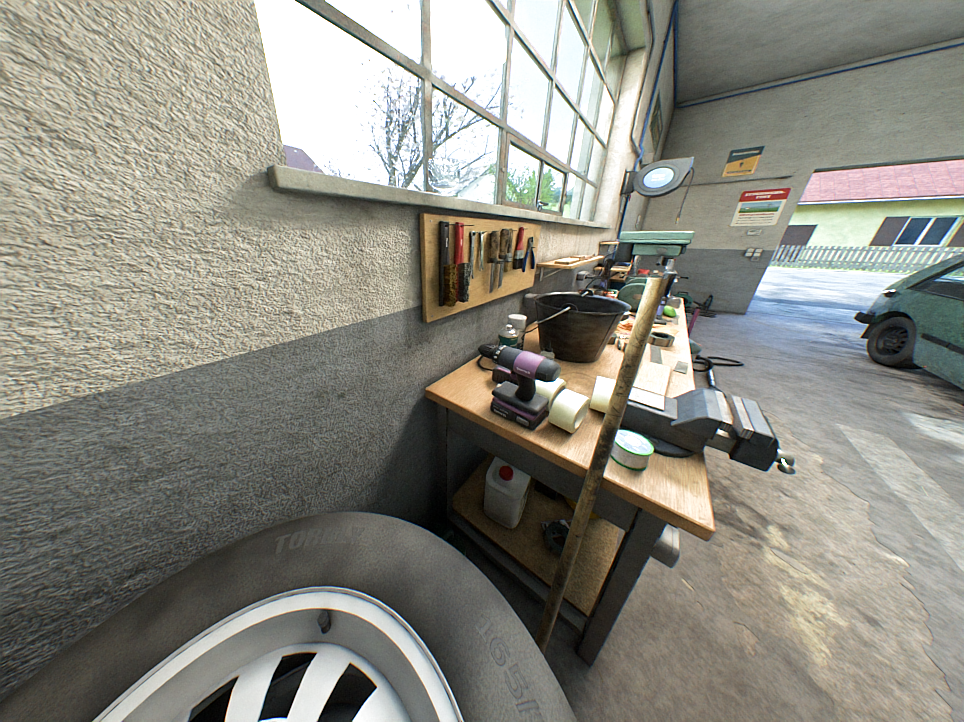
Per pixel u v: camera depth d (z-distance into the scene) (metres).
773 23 2.304
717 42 2.533
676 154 3.845
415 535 0.381
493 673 0.257
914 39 2.487
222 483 0.417
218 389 0.382
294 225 0.407
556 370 0.530
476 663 0.264
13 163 0.227
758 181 3.447
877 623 0.780
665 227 4.155
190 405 0.361
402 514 0.861
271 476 0.477
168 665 0.271
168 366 0.335
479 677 0.256
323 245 0.449
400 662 0.286
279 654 0.295
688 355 0.969
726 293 3.939
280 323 0.426
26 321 0.251
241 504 0.448
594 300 1.021
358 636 0.308
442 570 0.339
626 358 0.421
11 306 0.243
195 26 0.283
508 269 0.929
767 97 3.218
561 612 0.723
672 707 0.639
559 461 0.531
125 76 0.258
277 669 0.387
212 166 0.320
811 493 1.175
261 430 0.443
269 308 0.408
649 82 2.092
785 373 2.207
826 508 1.110
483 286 0.852
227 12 0.298
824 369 2.275
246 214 0.358
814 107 3.037
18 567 0.283
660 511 0.432
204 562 0.349
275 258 0.399
